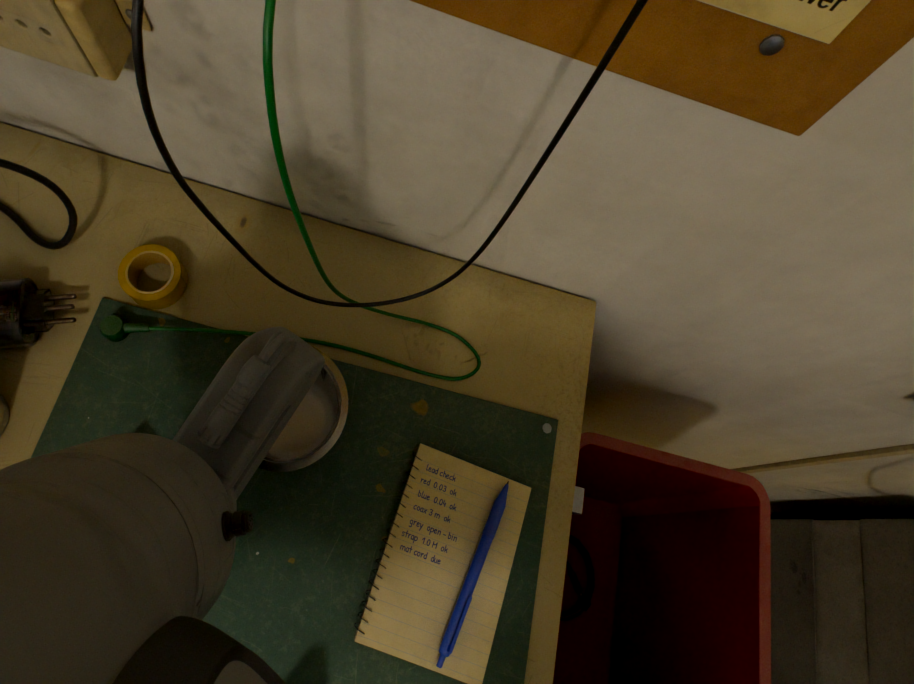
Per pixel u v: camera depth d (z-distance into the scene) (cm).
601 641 78.7
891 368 54.0
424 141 37.9
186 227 47.7
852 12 22.4
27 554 12.6
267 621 40.2
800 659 105.5
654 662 68.0
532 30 26.2
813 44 24.0
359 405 45.9
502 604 43.6
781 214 37.0
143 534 17.2
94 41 31.4
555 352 51.1
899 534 92.2
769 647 53.2
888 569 92.7
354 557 42.5
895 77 26.6
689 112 30.9
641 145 33.9
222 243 47.9
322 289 48.5
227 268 47.3
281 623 40.3
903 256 38.4
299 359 28.6
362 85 34.4
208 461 26.1
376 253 50.5
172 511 18.7
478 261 51.9
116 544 15.5
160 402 43.0
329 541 42.5
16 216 44.7
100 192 47.1
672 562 69.3
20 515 13.5
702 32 24.5
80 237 45.7
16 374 41.9
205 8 31.6
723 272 44.8
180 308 45.6
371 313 48.7
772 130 30.9
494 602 42.7
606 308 55.2
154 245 44.8
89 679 12.4
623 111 31.8
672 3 23.6
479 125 35.4
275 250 48.7
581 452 59.5
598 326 59.5
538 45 26.9
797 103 26.8
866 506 110.3
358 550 42.7
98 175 47.5
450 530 43.7
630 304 53.3
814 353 54.5
